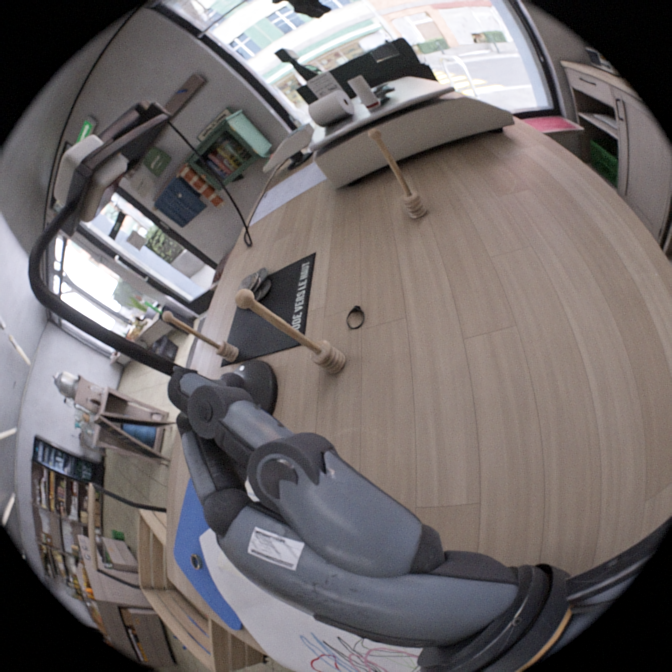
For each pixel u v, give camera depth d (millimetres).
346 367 220
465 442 141
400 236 258
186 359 2613
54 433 2759
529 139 214
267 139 1182
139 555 471
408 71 434
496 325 163
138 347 172
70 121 548
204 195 1380
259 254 433
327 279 290
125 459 2770
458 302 189
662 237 379
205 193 1369
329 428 201
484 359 158
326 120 307
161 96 778
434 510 129
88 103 524
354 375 212
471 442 139
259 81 888
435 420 159
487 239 197
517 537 90
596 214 133
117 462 3000
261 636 110
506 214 195
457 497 126
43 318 2737
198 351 399
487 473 123
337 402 208
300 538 54
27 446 1916
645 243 90
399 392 183
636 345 86
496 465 123
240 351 319
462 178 249
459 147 282
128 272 2169
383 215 292
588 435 93
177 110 889
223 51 654
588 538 58
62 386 1455
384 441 171
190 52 568
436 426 157
